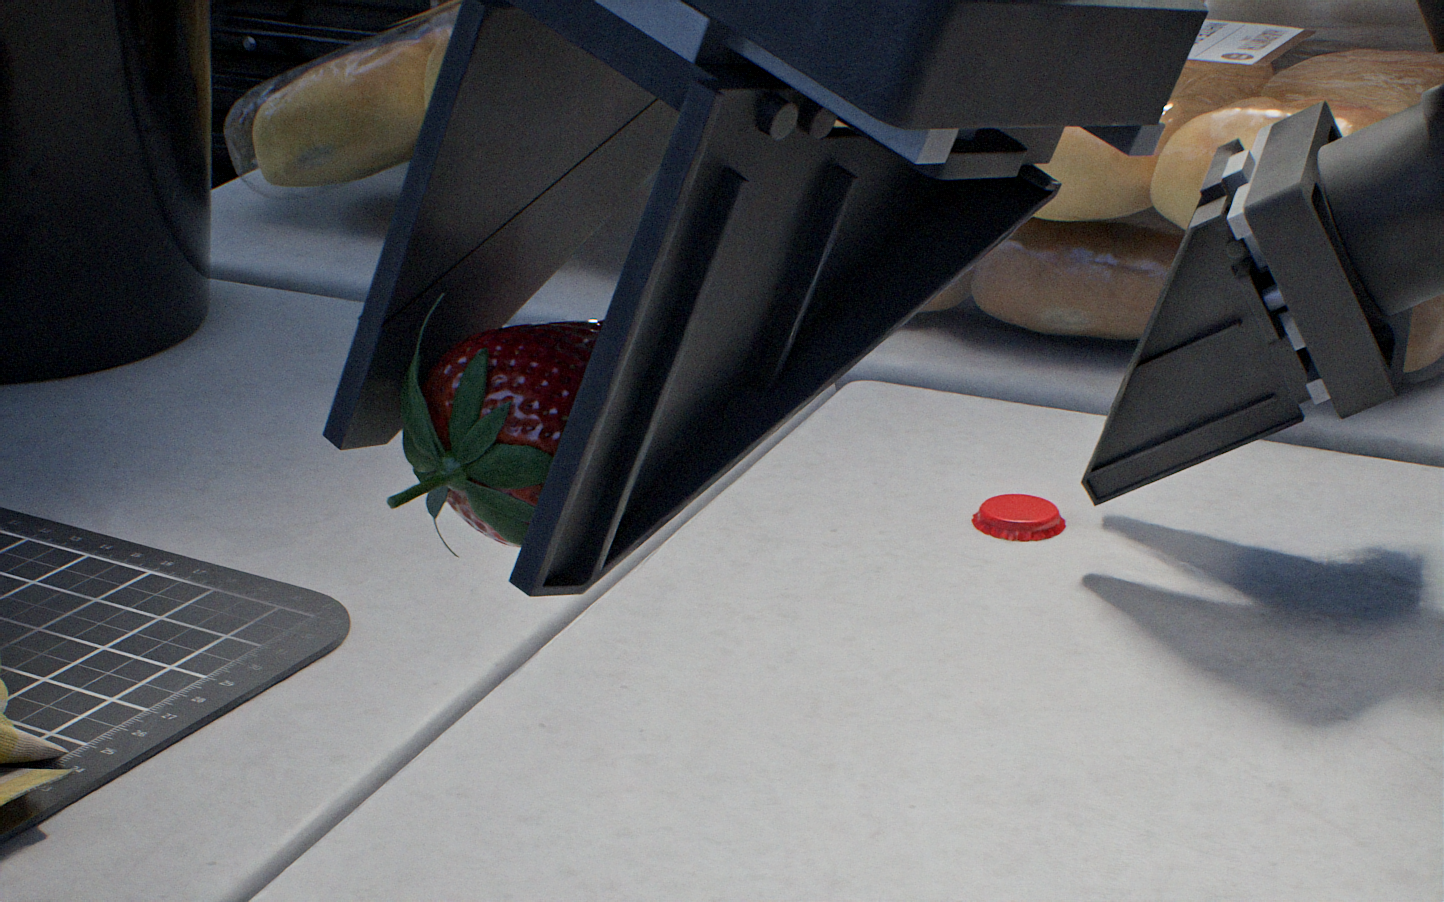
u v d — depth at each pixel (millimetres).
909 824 752
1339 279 829
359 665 834
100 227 1032
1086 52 389
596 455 408
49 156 1008
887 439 1012
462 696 818
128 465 974
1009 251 1101
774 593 887
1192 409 884
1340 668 846
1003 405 1047
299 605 864
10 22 979
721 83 382
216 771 771
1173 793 771
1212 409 882
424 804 756
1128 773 781
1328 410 1050
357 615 866
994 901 716
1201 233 858
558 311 1138
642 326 398
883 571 905
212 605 862
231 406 1029
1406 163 838
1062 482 978
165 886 714
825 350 428
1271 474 989
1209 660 849
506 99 413
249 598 868
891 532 934
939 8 357
